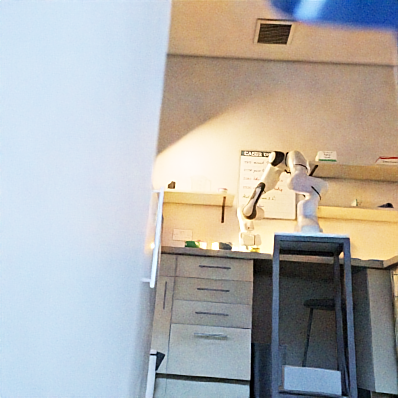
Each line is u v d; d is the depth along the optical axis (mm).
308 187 2563
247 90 3905
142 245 609
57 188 225
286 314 3315
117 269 422
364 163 3385
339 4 325
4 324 175
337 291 2566
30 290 199
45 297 220
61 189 231
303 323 3295
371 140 3750
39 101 192
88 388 339
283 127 3792
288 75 3949
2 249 167
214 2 3392
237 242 3484
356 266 2850
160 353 2454
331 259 2835
